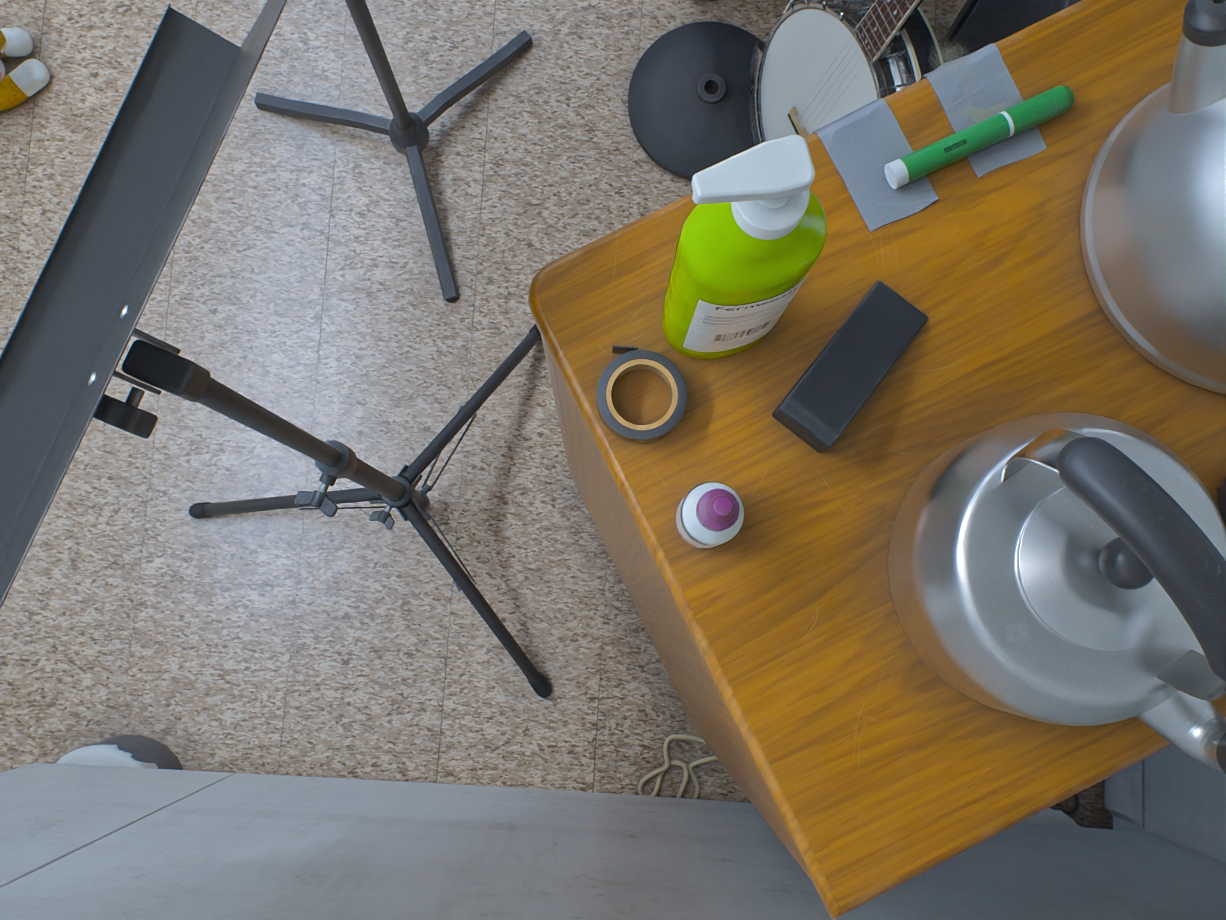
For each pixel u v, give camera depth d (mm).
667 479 754
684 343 726
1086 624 636
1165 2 795
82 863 1098
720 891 1133
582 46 1906
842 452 758
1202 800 1535
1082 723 672
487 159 1883
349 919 963
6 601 1792
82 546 1803
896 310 763
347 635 1795
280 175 1873
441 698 1786
